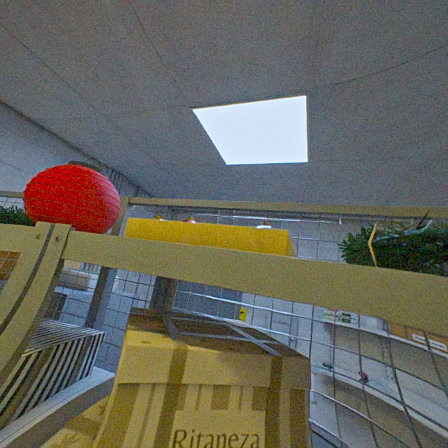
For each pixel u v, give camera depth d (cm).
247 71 97.8
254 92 107.7
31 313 35.7
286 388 34.9
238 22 81.8
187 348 31.0
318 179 176.7
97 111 141.7
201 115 128.1
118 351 121.8
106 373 65.2
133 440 28.0
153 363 29.2
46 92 137.0
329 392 216.8
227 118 126.9
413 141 124.2
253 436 32.3
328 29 81.1
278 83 100.9
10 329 36.0
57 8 96.0
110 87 120.7
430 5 79.7
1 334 36.1
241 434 31.8
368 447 205.7
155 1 82.8
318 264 24.4
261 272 26.2
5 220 74.0
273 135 134.2
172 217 327.9
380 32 82.4
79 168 62.1
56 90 133.1
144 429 28.4
